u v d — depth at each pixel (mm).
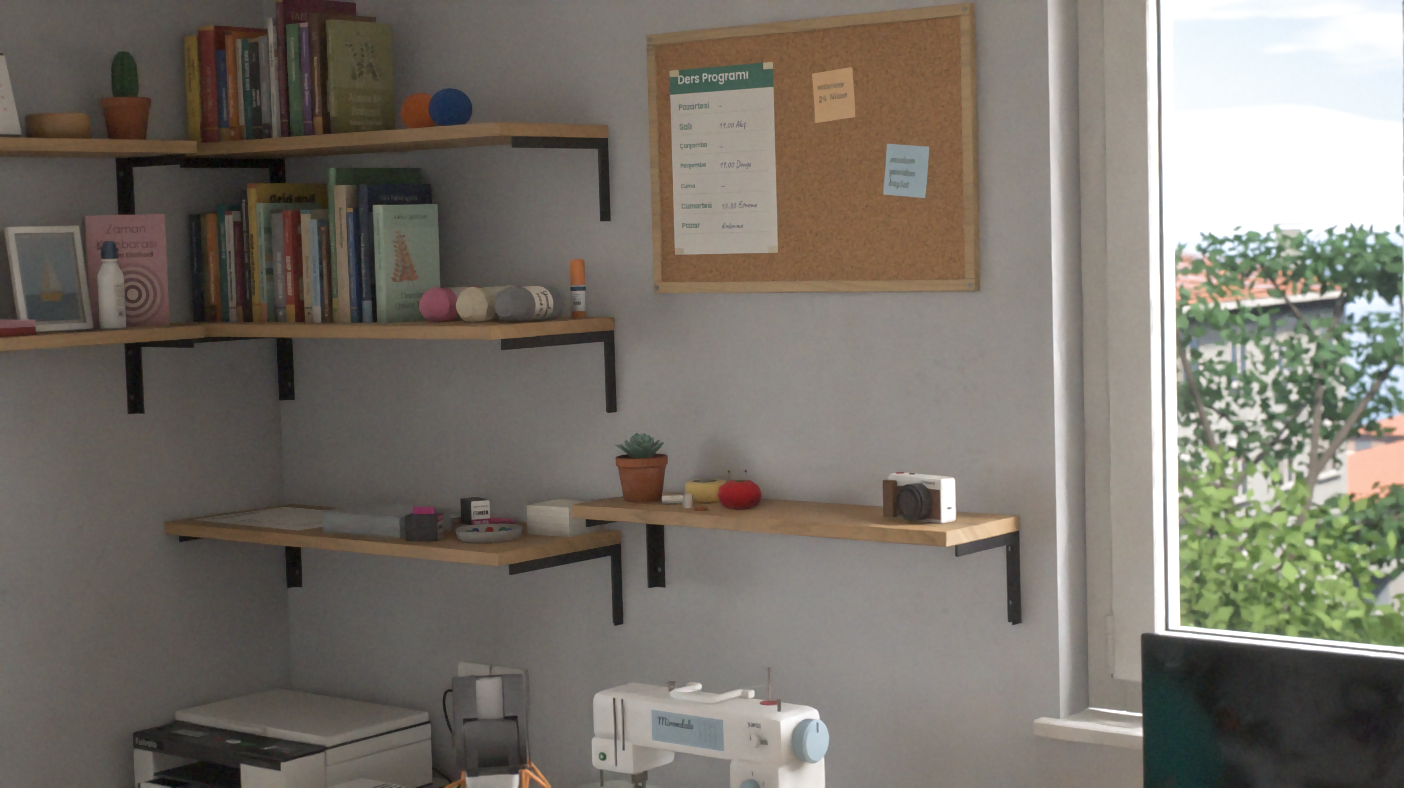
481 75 3967
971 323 3373
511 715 2904
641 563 3816
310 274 3947
